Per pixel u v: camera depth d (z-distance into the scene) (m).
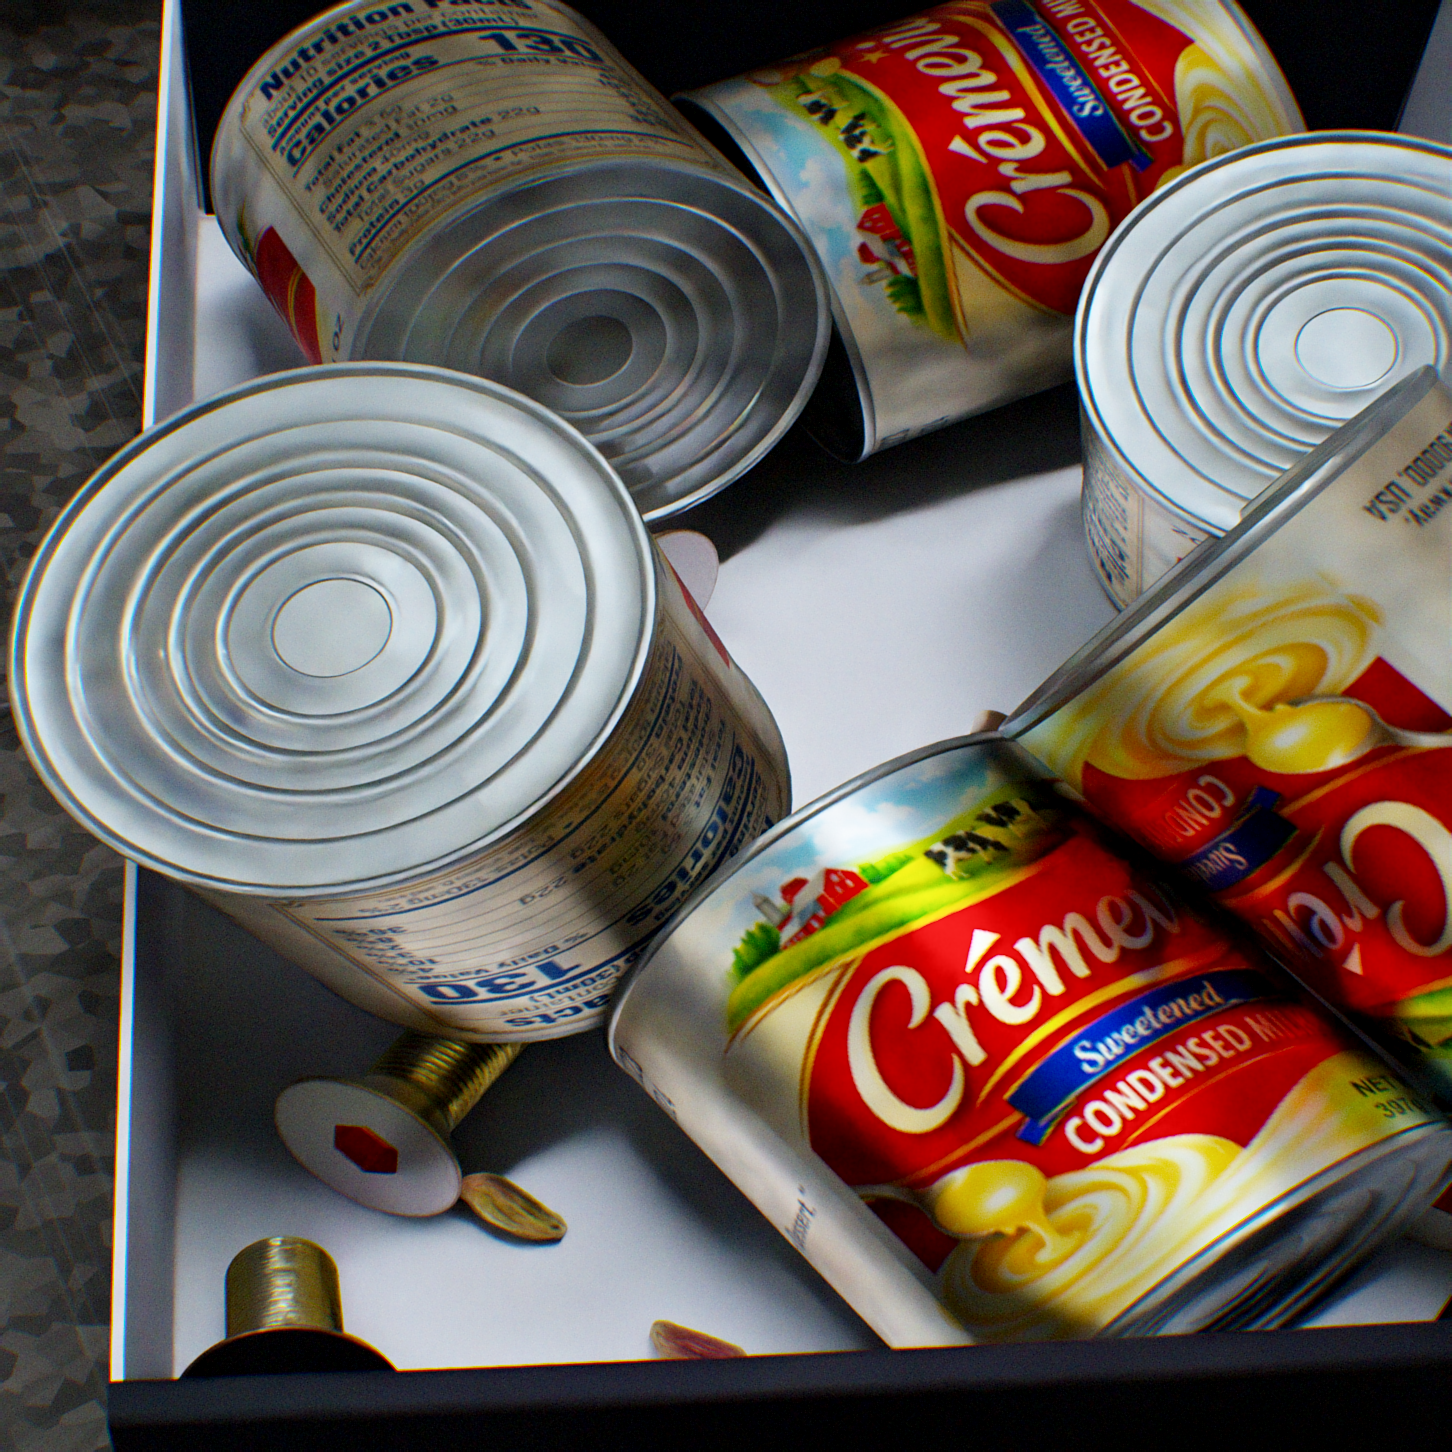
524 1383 0.360
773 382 0.520
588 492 0.379
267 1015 0.481
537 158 0.482
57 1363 0.440
